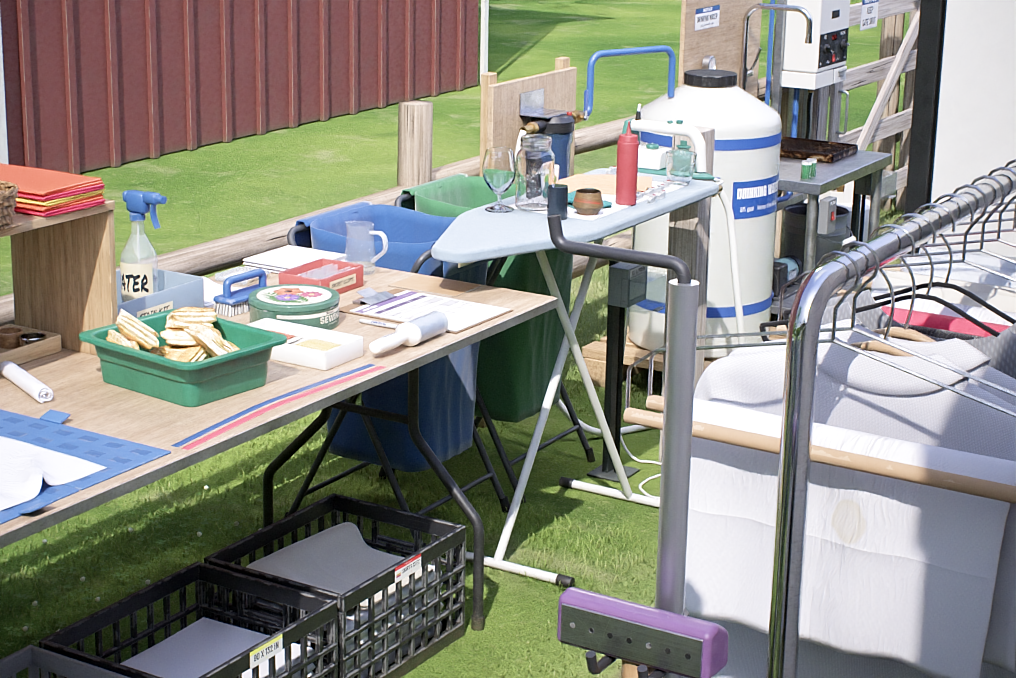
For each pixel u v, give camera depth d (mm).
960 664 1947
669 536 1587
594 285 7378
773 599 1903
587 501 5107
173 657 3779
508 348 5062
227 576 3928
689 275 1534
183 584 3935
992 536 1898
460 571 4225
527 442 5570
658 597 1608
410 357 3755
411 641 4079
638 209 4593
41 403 3434
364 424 4768
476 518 4236
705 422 2050
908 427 2047
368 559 4217
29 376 3495
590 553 4753
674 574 1596
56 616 4281
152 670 3724
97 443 3215
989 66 2873
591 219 4469
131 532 4786
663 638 1538
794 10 6719
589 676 4083
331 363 3667
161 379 3445
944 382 2007
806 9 7073
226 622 3961
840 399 2079
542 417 4723
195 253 4571
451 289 4272
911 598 1966
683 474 1573
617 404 5254
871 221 6892
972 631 1931
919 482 1889
